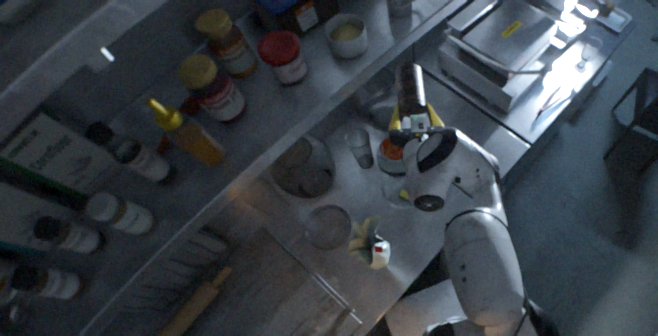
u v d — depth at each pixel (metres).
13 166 0.417
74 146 0.484
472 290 0.398
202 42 0.634
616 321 1.902
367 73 0.685
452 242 0.447
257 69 0.663
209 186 0.577
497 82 1.157
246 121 0.621
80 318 0.496
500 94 1.172
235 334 0.948
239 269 1.008
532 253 2.015
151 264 0.537
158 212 0.558
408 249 1.068
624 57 2.556
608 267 2.003
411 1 0.697
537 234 2.054
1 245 0.443
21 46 0.253
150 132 0.610
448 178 0.587
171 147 0.600
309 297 0.990
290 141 0.636
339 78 0.659
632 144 2.290
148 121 0.618
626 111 2.380
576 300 1.934
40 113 0.409
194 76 0.502
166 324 0.888
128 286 0.521
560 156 2.234
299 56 0.609
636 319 1.909
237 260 1.017
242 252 1.025
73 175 0.512
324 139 1.184
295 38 0.590
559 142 2.269
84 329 0.491
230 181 0.581
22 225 0.466
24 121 0.404
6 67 0.245
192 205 0.564
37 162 0.447
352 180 1.138
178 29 0.577
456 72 1.243
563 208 2.114
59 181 0.497
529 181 2.165
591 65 1.342
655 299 1.949
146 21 0.521
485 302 0.386
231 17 0.647
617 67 2.516
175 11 0.550
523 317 0.419
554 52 1.256
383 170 1.153
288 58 0.580
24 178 0.498
